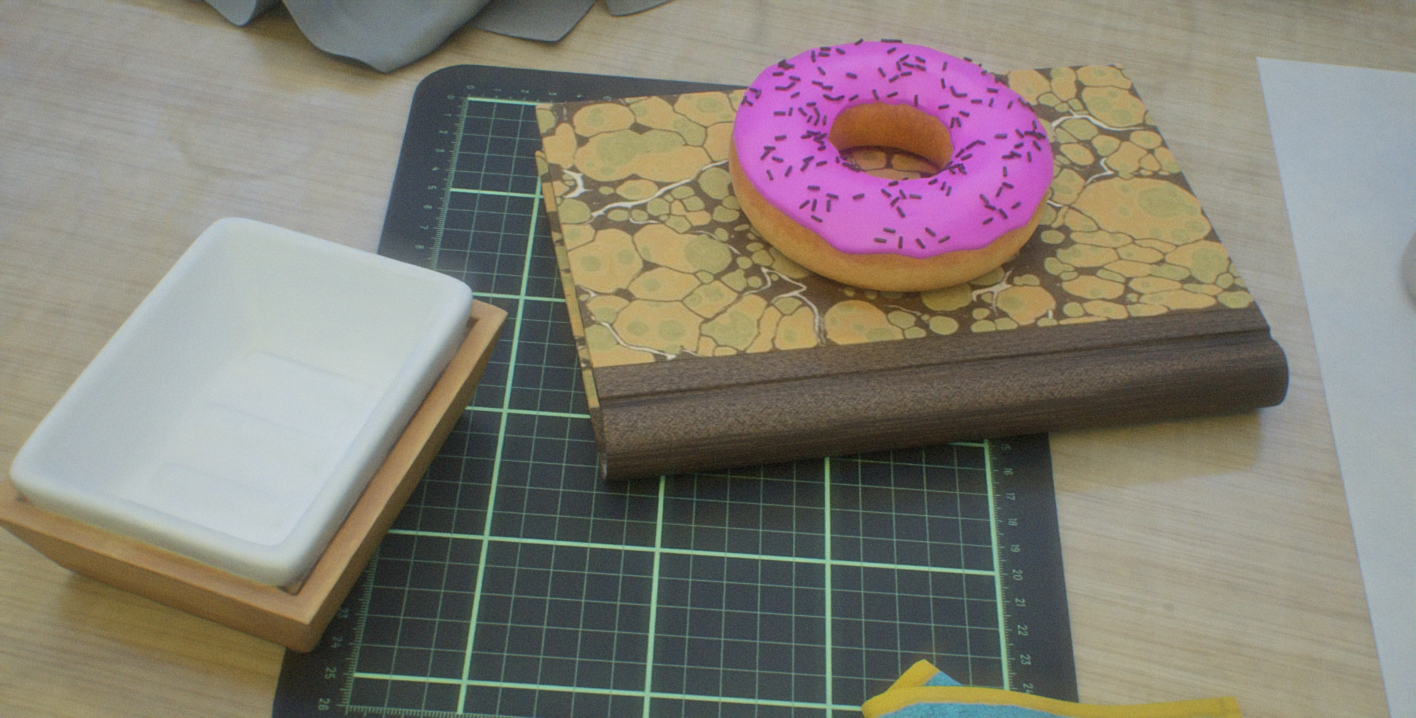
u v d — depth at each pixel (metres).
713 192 0.630
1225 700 0.534
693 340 0.582
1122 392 0.587
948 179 0.591
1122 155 0.660
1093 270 0.618
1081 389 0.584
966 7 0.758
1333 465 0.602
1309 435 0.611
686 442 0.559
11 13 0.707
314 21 0.698
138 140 0.664
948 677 0.522
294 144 0.669
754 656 0.532
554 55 0.716
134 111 0.675
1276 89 0.736
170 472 0.531
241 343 0.568
